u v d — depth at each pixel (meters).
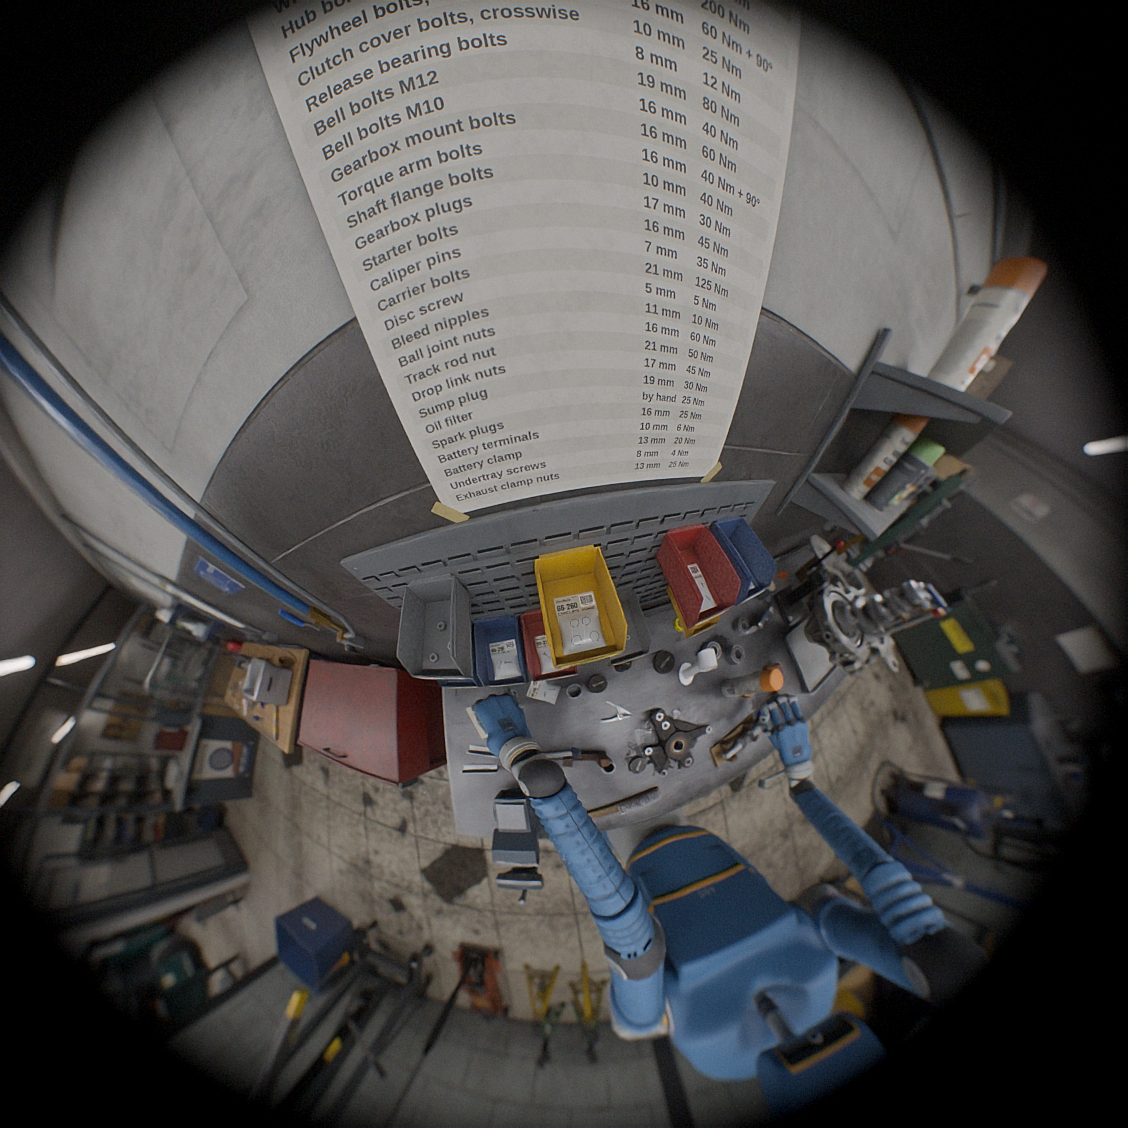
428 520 0.267
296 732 0.514
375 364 0.104
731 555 0.286
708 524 0.323
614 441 0.208
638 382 0.149
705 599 0.294
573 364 0.138
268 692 0.480
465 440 0.190
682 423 0.183
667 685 0.544
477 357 0.125
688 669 0.520
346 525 0.239
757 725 0.308
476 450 0.202
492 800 0.389
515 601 0.443
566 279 0.073
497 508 0.271
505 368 0.137
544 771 0.235
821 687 0.268
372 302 0.060
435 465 0.206
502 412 0.173
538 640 0.521
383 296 0.060
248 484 0.124
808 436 0.152
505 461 0.218
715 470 0.239
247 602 0.350
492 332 0.108
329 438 0.141
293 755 0.846
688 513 0.300
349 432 0.146
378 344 0.091
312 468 0.157
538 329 0.110
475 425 0.179
